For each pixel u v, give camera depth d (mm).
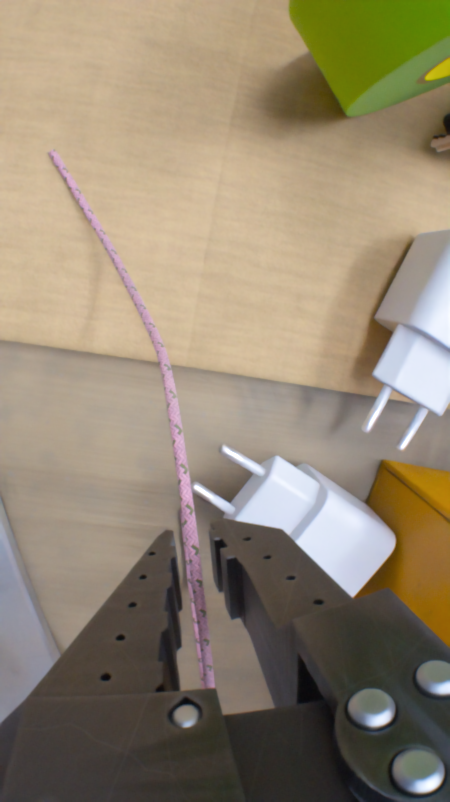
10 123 149
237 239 172
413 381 162
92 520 196
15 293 165
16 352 174
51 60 145
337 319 185
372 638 60
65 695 64
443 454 214
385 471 203
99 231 156
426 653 56
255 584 91
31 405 180
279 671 77
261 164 166
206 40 151
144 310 142
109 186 160
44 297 167
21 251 161
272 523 172
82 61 147
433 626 147
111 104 153
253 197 169
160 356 128
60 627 207
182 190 165
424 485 181
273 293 179
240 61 155
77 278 167
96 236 164
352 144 169
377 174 173
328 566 173
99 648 75
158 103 155
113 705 56
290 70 158
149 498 197
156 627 81
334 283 181
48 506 191
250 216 171
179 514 201
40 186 157
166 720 53
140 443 190
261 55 155
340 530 170
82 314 170
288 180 169
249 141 163
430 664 52
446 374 163
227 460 198
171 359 180
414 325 154
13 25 138
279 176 168
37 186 156
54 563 198
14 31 139
